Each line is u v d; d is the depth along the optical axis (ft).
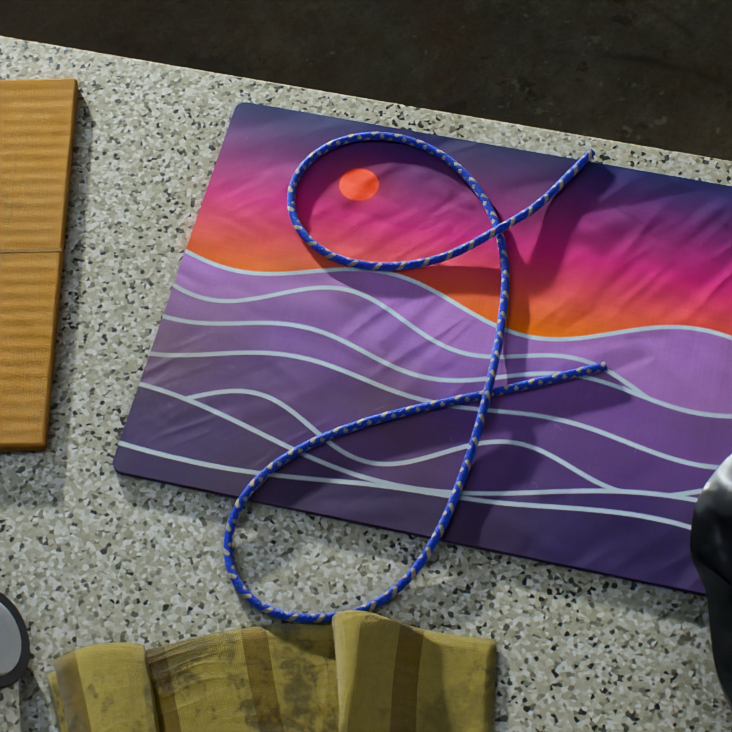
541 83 6.729
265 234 3.479
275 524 3.194
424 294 3.398
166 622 3.112
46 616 3.127
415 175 3.531
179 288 3.428
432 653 3.049
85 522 3.212
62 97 3.648
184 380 3.330
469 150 3.555
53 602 3.140
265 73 6.808
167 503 3.223
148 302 3.430
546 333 3.345
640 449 3.221
